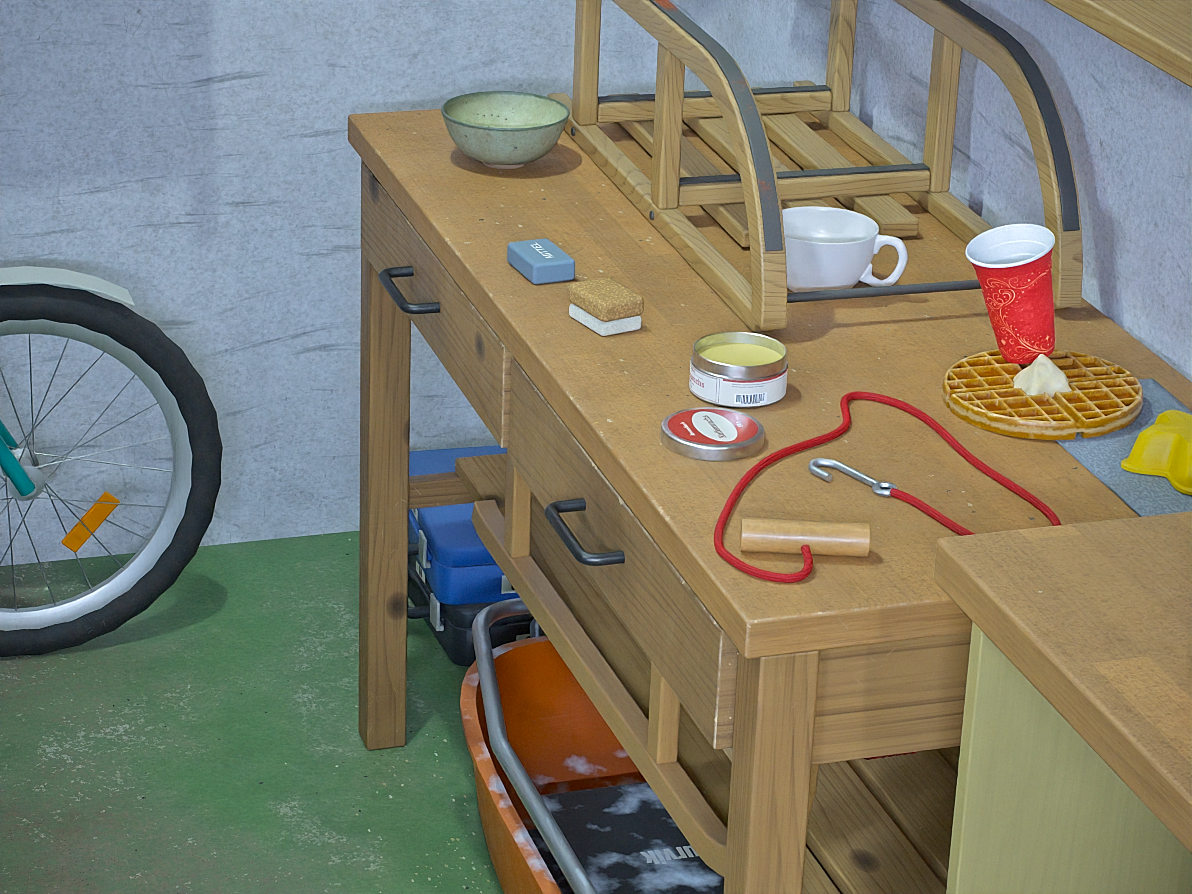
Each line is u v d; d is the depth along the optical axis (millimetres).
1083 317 2838
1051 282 2639
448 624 3841
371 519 3506
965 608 2089
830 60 3343
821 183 3056
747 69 3762
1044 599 2041
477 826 3477
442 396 4172
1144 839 2275
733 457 2491
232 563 4100
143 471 4076
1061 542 2128
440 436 4196
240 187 3958
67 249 3918
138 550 4121
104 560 4094
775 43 3660
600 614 3179
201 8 3846
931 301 2863
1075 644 1980
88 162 3880
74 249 3921
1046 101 2838
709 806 2750
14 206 3873
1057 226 2806
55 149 3860
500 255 2938
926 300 2865
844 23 3311
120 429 4042
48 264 3918
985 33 2931
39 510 4052
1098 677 1937
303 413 4116
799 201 3057
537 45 4009
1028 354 2654
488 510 3332
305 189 3988
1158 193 2754
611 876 3224
